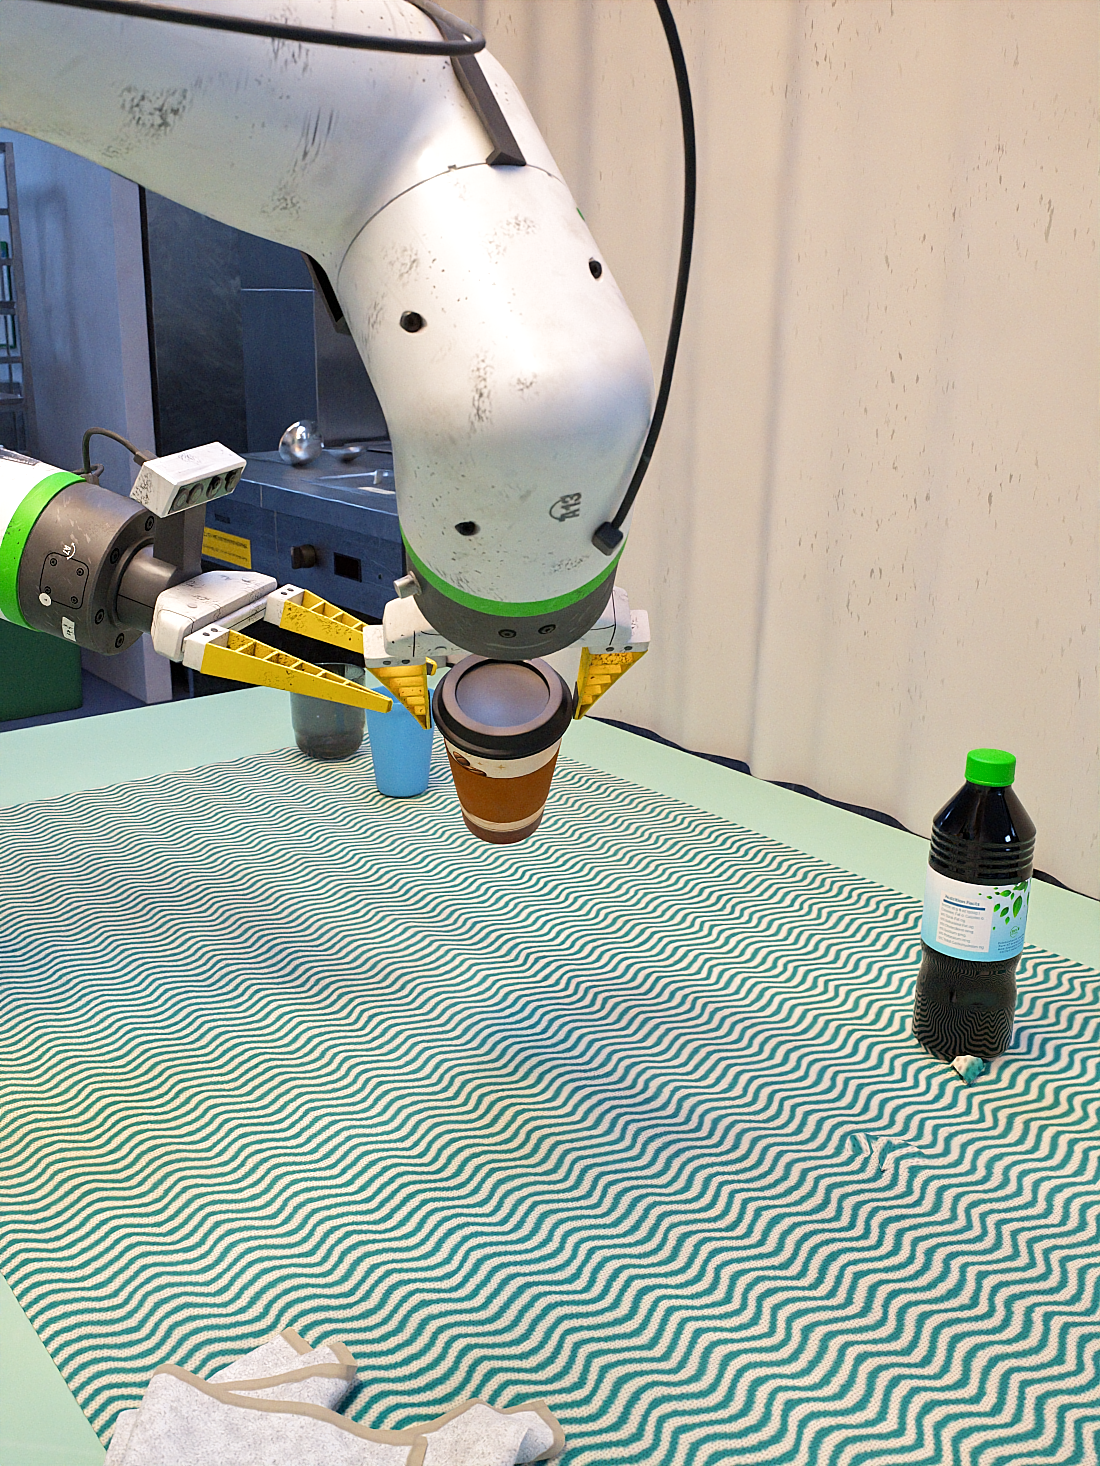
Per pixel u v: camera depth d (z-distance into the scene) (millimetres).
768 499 1393
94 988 1008
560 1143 831
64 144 486
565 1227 756
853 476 1304
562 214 541
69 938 1084
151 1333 675
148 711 1663
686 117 466
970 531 1211
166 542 882
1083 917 1137
